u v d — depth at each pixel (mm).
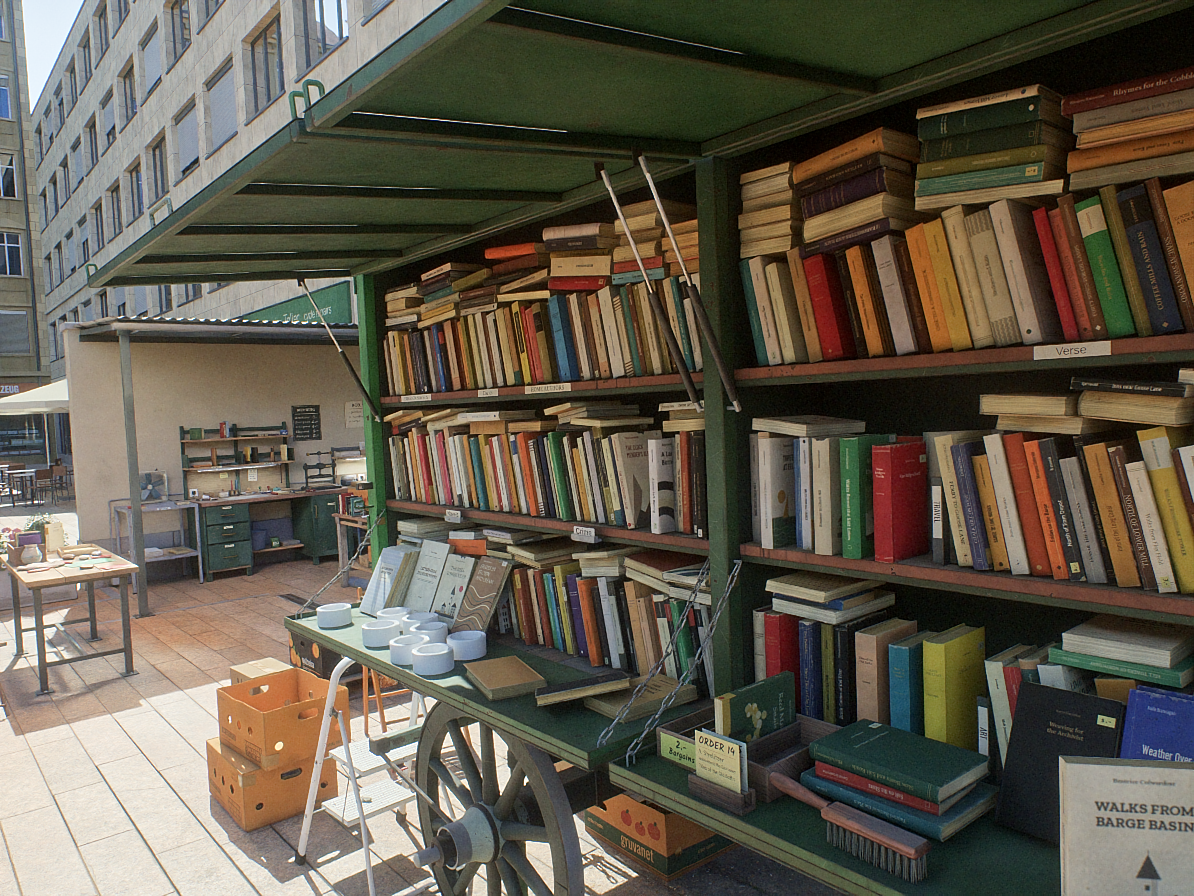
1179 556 1122
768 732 1468
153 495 9203
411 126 1182
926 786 1166
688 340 1760
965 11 1035
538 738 1605
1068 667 1260
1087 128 1176
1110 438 1275
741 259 1664
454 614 2413
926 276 1354
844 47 1115
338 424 10686
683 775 1417
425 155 1407
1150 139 1128
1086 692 1284
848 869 1089
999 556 1300
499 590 2295
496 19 842
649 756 1499
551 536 2261
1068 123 1291
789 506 1627
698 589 1678
